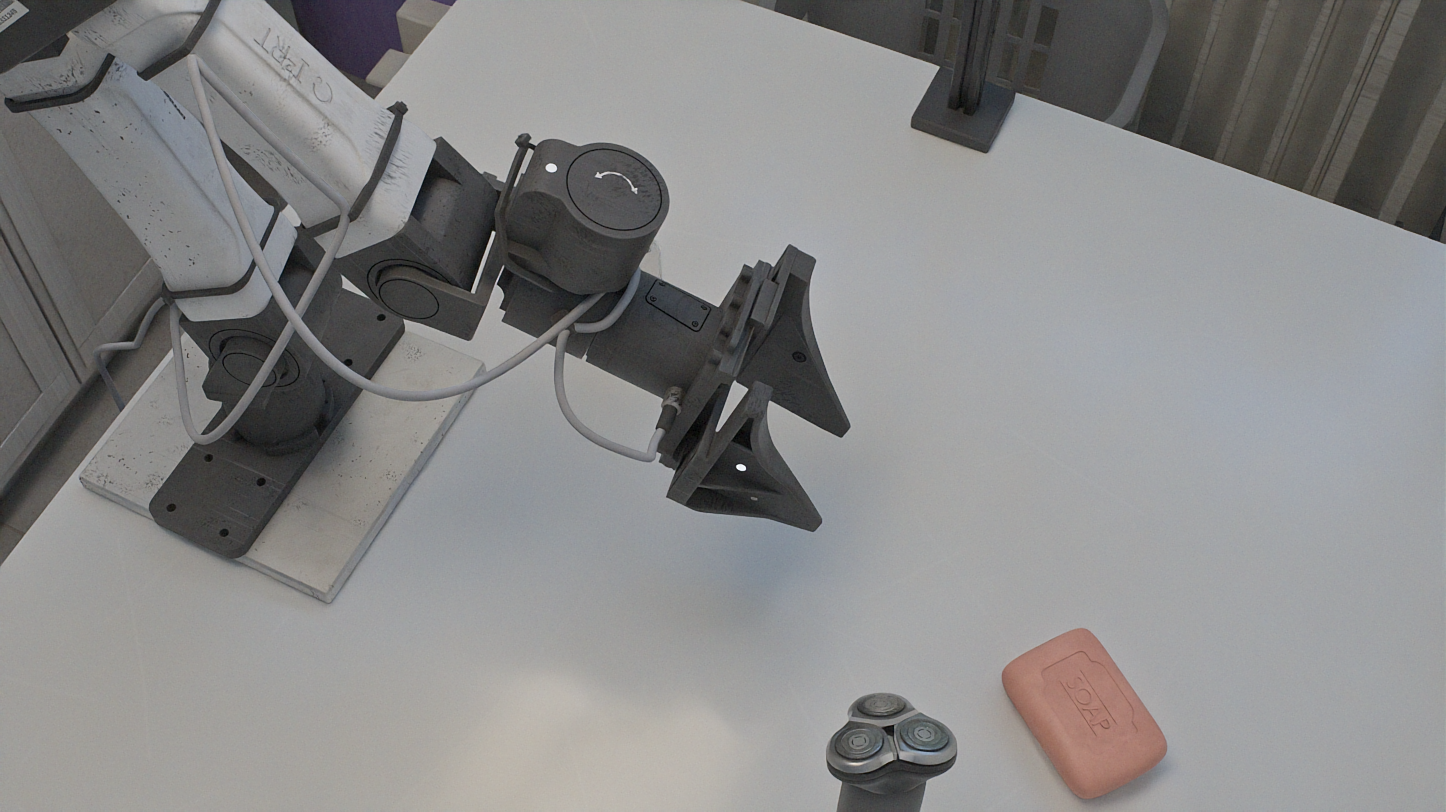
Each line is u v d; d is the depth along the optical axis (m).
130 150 0.807
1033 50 2.100
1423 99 1.889
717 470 0.883
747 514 0.903
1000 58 1.955
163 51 0.738
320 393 1.015
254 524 0.989
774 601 0.984
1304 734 0.934
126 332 1.964
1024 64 1.946
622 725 0.941
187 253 0.869
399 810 0.913
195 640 0.970
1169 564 0.997
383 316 1.078
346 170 0.789
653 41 1.246
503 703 0.948
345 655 0.965
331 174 0.790
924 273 1.121
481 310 0.836
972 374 1.075
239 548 0.981
